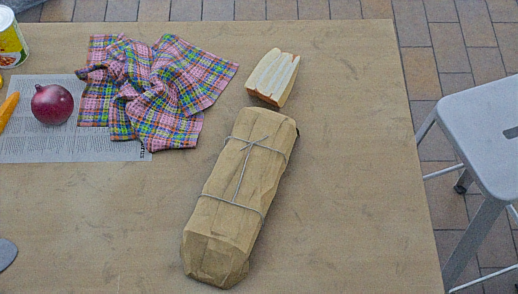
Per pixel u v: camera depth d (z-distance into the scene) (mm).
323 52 1304
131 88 1203
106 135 1187
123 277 1036
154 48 1301
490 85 1379
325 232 1084
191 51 1298
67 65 1279
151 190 1125
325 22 1350
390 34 1333
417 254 1063
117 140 1181
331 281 1036
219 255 996
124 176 1140
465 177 1918
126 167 1150
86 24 1340
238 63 1286
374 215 1102
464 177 1918
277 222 1093
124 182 1133
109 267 1045
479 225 1312
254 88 1188
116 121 1180
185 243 1013
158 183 1132
